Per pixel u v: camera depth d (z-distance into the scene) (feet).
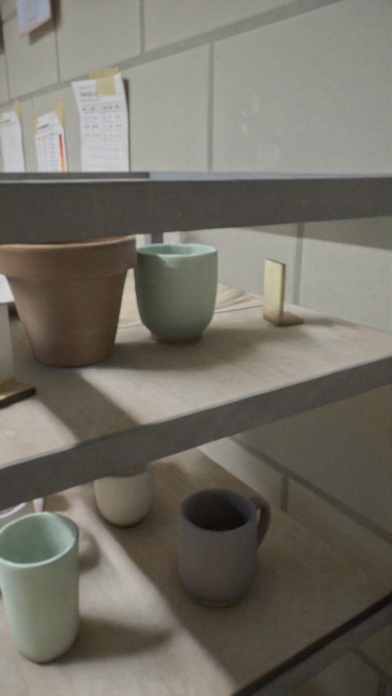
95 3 3.352
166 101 2.893
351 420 2.191
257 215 0.950
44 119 4.402
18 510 1.837
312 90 2.055
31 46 4.368
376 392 2.058
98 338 1.395
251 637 1.713
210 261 1.522
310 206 1.014
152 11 2.850
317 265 2.190
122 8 3.096
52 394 1.246
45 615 1.544
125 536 2.182
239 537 1.737
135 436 1.026
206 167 2.703
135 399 1.218
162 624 1.762
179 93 2.781
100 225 0.794
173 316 1.527
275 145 2.271
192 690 1.540
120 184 0.794
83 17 3.520
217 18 2.432
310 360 1.463
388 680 2.284
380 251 1.926
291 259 2.315
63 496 2.448
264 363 1.441
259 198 0.942
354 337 1.661
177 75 2.768
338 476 2.311
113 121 3.419
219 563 1.743
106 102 3.451
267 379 1.333
